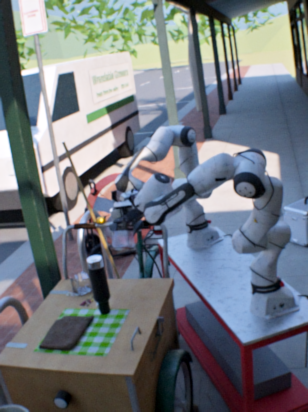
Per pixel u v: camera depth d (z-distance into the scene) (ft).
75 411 5.977
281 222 6.418
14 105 7.727
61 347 6.137
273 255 6.376
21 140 7.917
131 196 6.923
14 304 7.537
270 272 6.430
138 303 7.152
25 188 8.203
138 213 6.861
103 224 8.146
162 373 6.743
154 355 6.623
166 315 7.422
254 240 6.194
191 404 7.831
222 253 8.811
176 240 9.700
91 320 6.781
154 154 7.996
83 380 5.739
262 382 7.105
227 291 7.446
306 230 13.784
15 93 7.698
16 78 7.728
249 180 5.479
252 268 6.528
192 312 9.445
